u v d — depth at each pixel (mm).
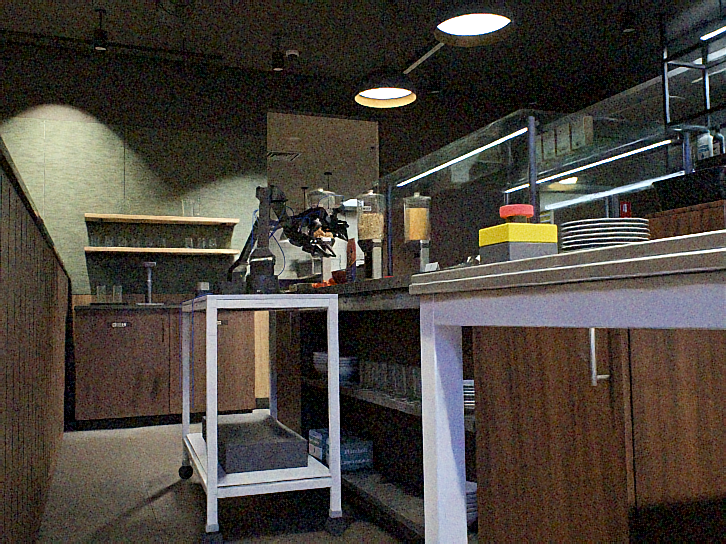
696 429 1410
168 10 4382
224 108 6060
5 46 5455
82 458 3984
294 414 3542
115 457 3996
